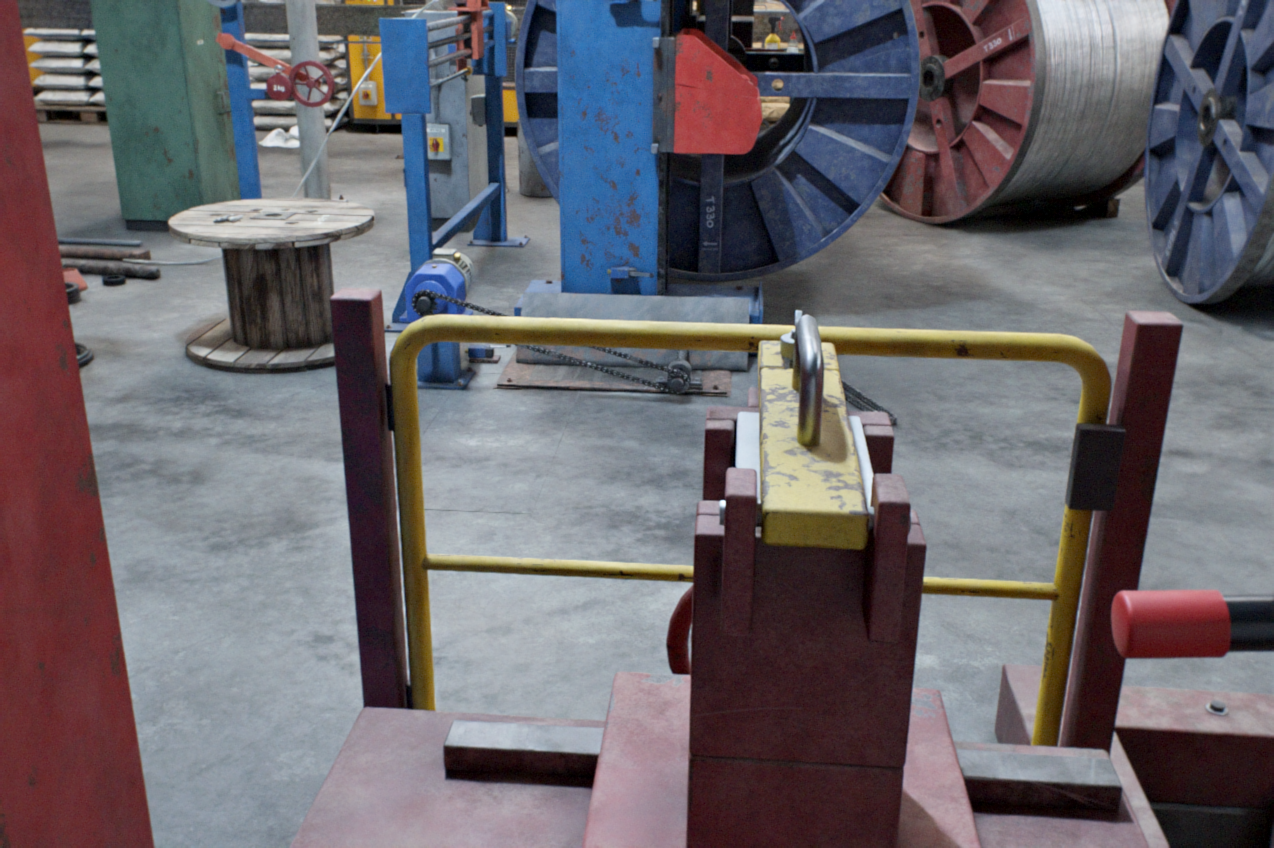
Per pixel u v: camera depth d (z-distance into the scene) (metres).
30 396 0.968
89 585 1.067
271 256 4.558
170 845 2.160
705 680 0.517
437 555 1.569
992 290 5.764
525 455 3.832
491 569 1.559
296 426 4.048
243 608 2.930
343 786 0.740
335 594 2.996
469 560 1.562
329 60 10.363
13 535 0.952
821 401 0.516
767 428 0.540
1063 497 3.570
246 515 3.410
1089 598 1.506
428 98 4.790
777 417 0.553
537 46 4.983
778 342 0.659
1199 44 5.538
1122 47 6.609
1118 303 5.563
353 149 9.650
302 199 5.022
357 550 1.550
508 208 7.509
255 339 4.677
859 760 0.525
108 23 6.421
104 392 4.340
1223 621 0.557
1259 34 4.898
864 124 4.983
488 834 0.701
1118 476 1.430
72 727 1.050
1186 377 4.594
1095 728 1.550
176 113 6.557
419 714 0.810
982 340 1.399
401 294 5.090
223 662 2.709
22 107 0.944
